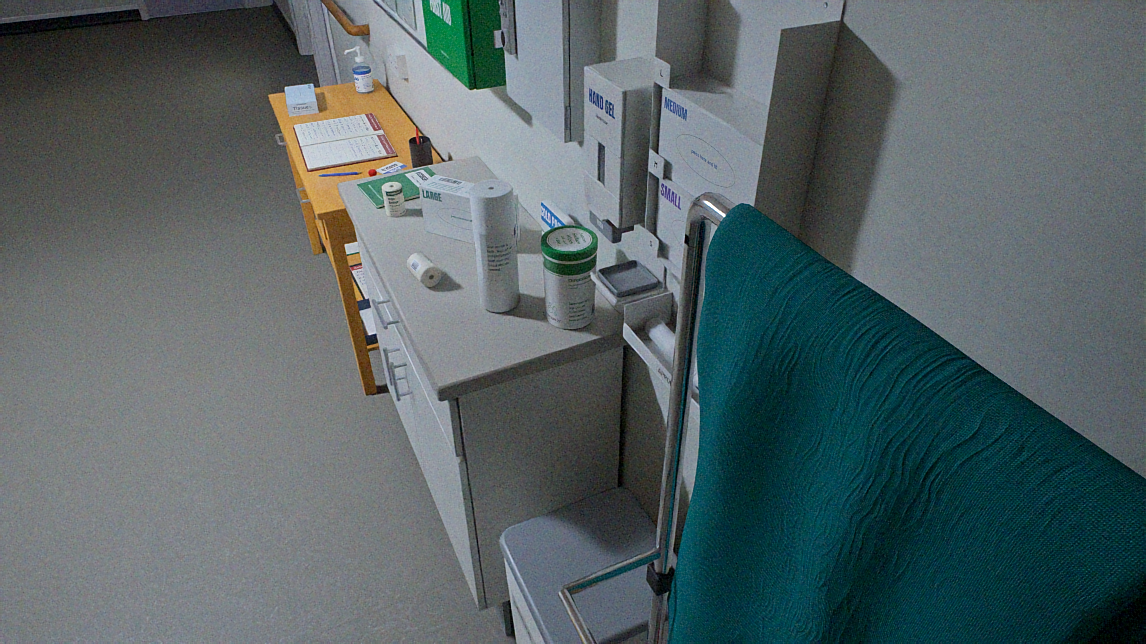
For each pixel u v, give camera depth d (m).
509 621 1.916
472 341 1.483
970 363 0.457
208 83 5.504
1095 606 0.385
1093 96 0.591
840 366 0.520
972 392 0.445
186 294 3.253
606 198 1.209
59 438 2.548
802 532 0.627
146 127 4.820
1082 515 0.387
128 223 3.779
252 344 2.961
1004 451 0.423
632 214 1.196
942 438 0.452
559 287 1.450
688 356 0.781
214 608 2.020
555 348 1.462
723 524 0.719
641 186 1.173
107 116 4.985
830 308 0.530
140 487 2.368
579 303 1.473
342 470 2.417
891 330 0.493
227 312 3.140
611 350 1.531
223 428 2.579
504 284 1.518
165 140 4.643
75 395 2.726
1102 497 0.382
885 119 0.787
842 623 0.594
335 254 2.350
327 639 1.944
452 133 2.421
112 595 2.056
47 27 6.706
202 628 1.973
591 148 1.211
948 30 0.692
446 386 1.380
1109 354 0.634
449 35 1.721
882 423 0.487
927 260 0.785
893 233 0.818
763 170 0.876
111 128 4.812
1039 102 0.632
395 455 2.469
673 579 0.995
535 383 1.488
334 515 2.270
